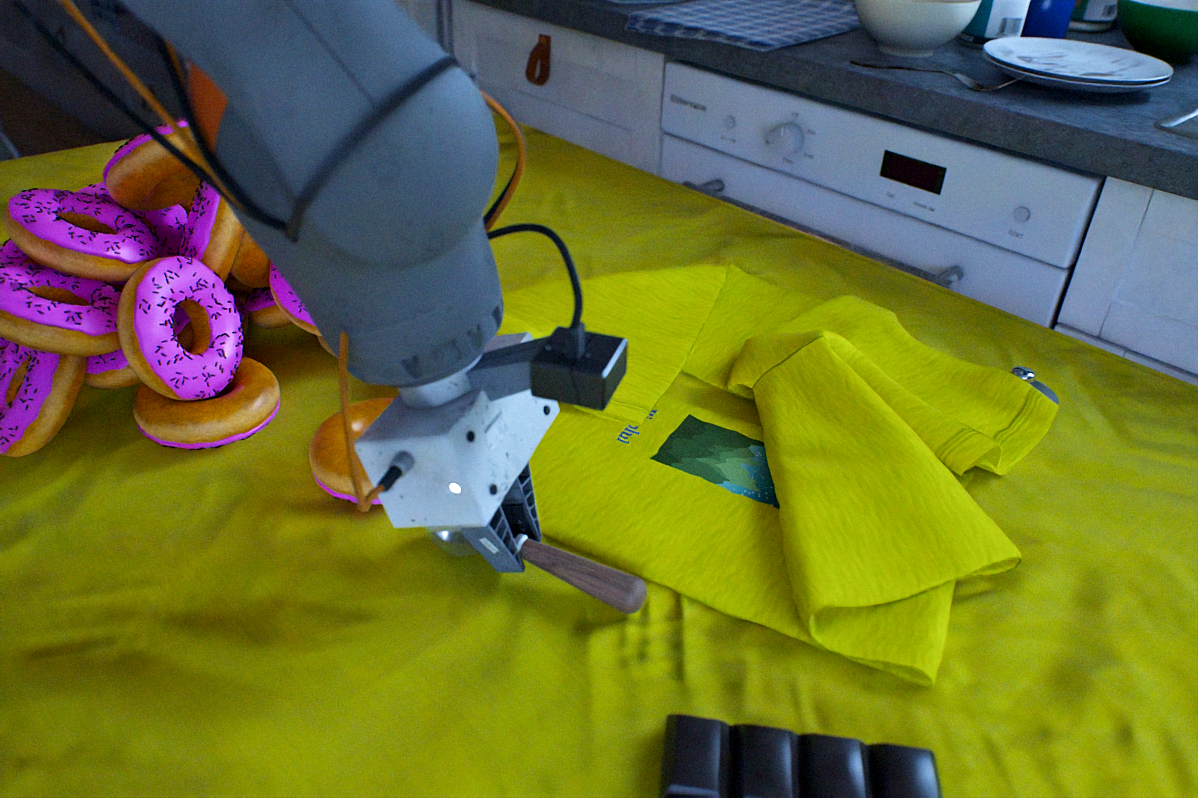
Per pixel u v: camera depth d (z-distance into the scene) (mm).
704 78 1246
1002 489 696
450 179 417
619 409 750
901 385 808
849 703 524
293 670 526
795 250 1055
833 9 1354
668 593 590
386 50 386
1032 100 992
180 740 485
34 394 635
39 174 1152
